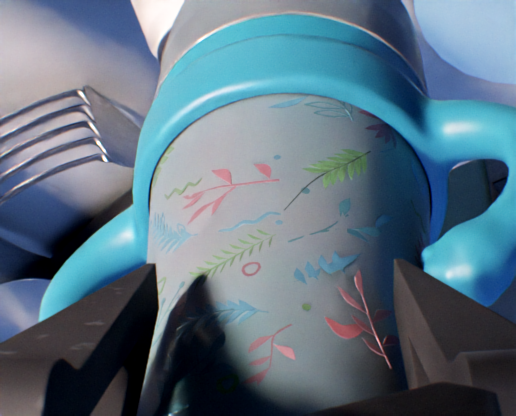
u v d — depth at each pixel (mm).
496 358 208
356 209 299
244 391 256
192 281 287
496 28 818
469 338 233
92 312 251
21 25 741
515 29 822
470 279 292
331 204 297
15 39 747
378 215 302
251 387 257
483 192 1360
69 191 843
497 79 851
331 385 257
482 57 833
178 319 281
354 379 260
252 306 273
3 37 744
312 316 270
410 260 302
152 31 651
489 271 293
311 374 258
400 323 272
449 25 807
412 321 257
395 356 272
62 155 819
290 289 276
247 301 274
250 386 257
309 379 257
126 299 258
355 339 269
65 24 747
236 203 298
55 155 818
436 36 811
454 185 1339
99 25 753
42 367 210
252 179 302
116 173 841
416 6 790
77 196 848
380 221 301
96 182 843
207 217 300
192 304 281
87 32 754
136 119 811
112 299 258
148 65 782
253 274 280
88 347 235
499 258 294
